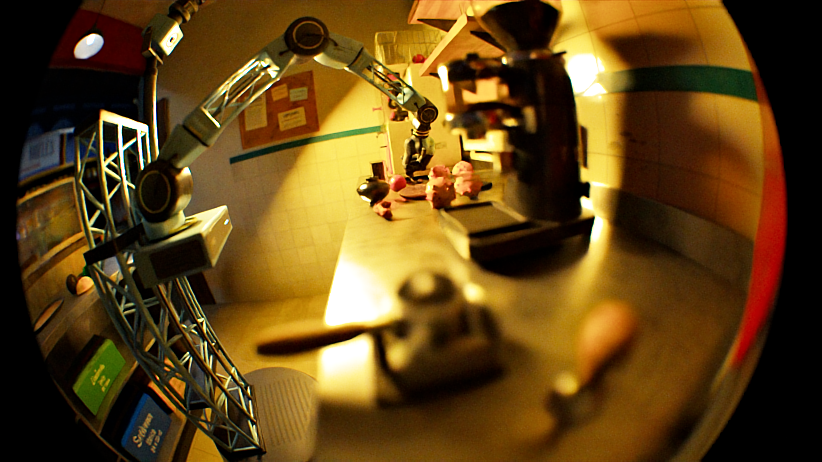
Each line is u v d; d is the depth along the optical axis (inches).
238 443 16.86
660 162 10.63
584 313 8.57
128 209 11.87
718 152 4.74
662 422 1.98
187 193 17.01
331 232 71.38
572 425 4.10
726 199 4.57
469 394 6.53
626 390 4.16
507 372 7.04
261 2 47.32
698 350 3.03
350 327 7.65
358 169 67.56
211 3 42.18
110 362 11.75
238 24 48.32
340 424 5.80
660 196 11.17
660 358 4.31
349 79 60.30
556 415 4.71
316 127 62.16
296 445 19.46
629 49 9.77
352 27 55.61
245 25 49.06
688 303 5.48
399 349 8.85
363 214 29.59
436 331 6.47
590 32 12.88
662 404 2.60
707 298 4.65
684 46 4.35
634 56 9.63
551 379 6.12
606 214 17.30
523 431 4.62
